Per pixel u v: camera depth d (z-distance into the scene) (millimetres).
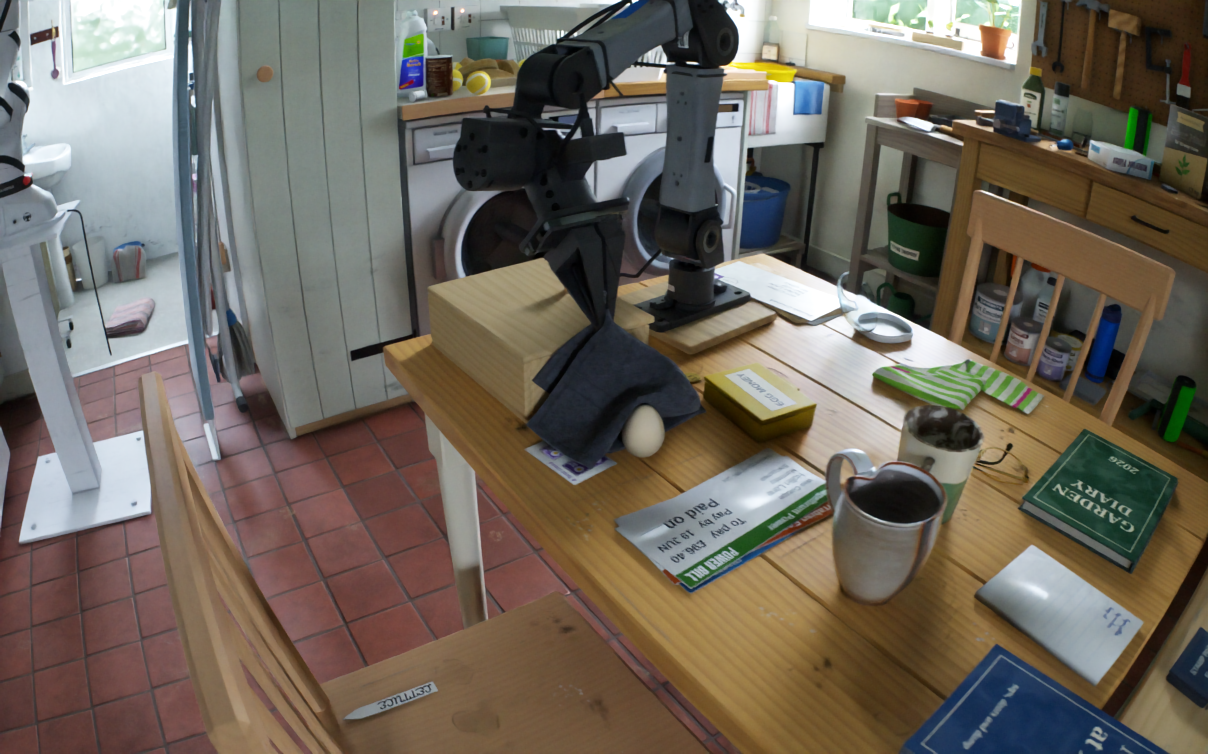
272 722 455
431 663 886
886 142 2535
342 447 2069
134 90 3034
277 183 1746
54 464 1855
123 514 1703
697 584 626
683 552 661
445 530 1788
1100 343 2044
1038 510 699
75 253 3008
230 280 2509
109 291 3083
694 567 644
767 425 811
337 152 1808
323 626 1483
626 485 750
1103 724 435
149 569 1560
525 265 1030
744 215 3107
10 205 1346
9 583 1418
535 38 2517
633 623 594
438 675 870
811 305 1142
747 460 786
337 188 1851
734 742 514
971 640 563
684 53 894
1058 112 2114
